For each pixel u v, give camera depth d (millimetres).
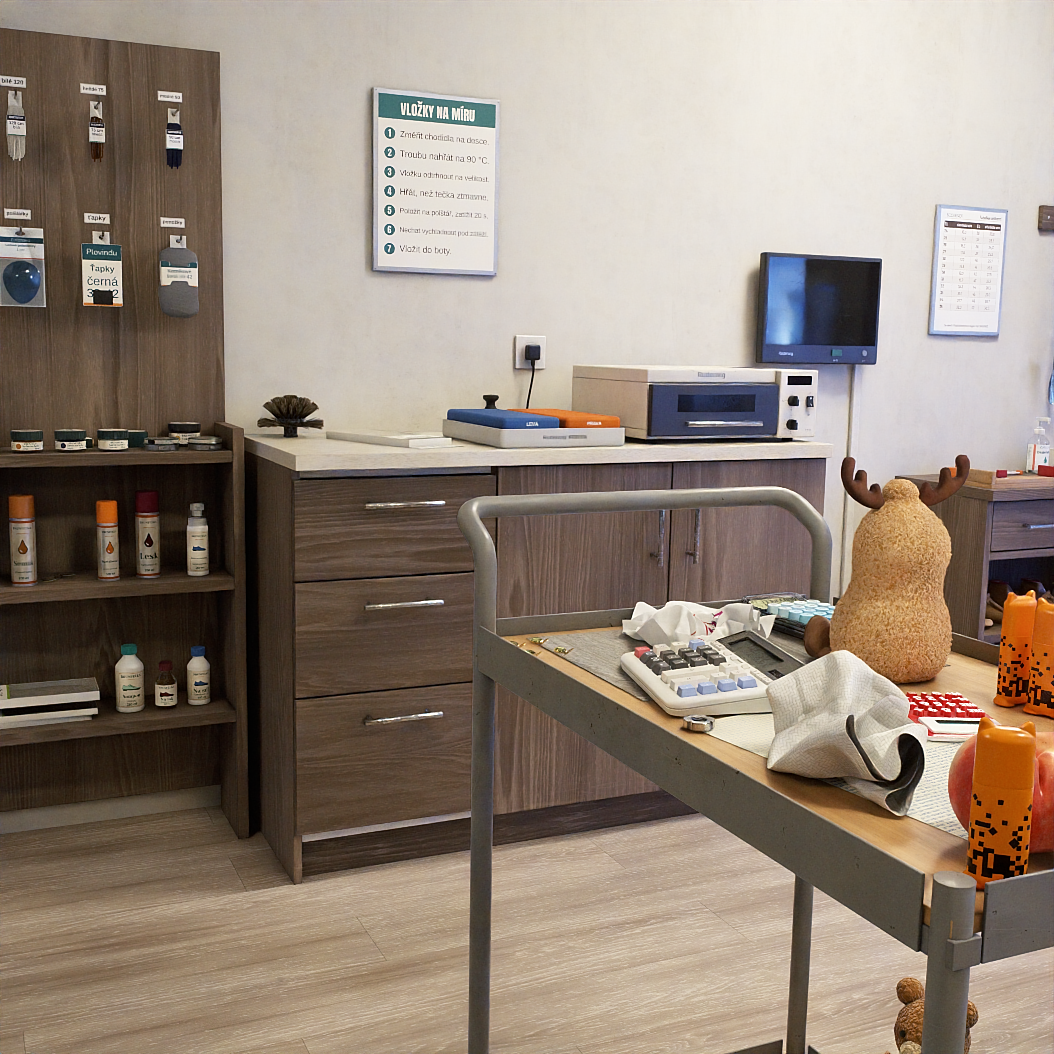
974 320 3793
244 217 2877
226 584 2748
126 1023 2071
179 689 2940
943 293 3730
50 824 2884
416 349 3091
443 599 2638
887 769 909
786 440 3044
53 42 2642
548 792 2809
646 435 2845
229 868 2682
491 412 2856
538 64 3120
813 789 938
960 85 3668
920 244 3688
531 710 2762
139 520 2720
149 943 2345
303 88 2892
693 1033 2074
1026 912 747
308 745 2559
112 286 2685
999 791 754
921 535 1204
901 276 3675
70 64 2661
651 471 2805
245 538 2904
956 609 3553
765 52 3383
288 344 2959
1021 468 3975
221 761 2986
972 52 3670
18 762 2813
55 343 2725
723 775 934
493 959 2309
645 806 2982
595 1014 2127
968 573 3505
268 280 2919
